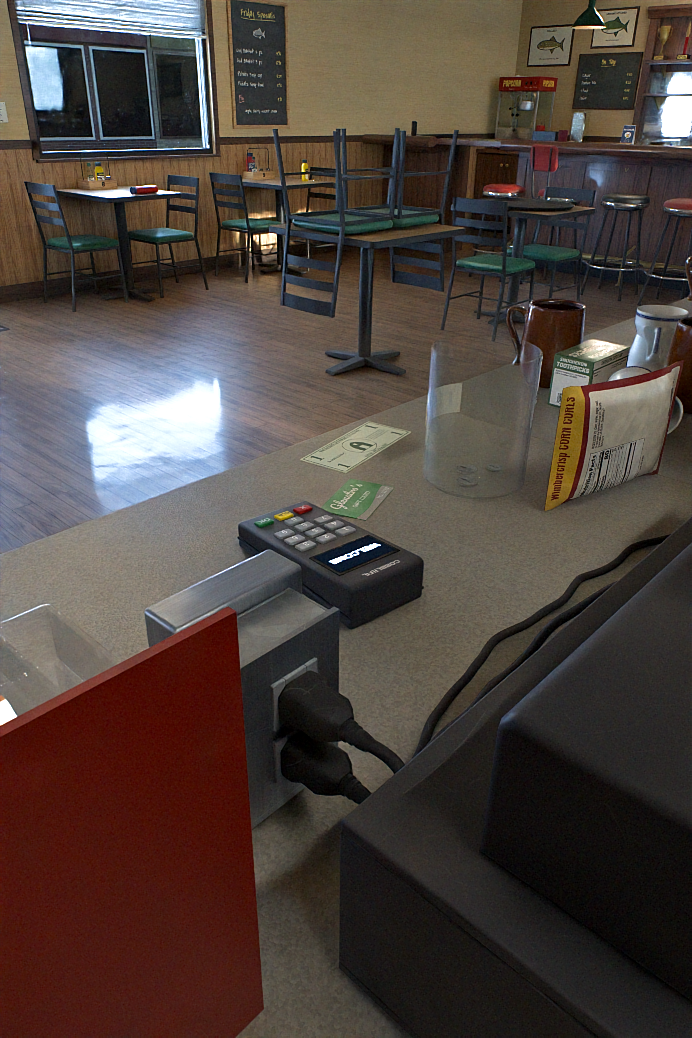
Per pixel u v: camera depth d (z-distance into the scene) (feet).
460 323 17.315
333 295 12.307
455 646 1.941
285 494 2.696
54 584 2.167
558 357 3.445
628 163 20.732
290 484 2.769
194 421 11.645
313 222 12.386
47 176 18.225
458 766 1.108
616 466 2.622
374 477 2.832
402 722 1.697
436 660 1.891
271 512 2.376
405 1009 1.083
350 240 11.967
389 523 2.517
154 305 18.470
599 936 0.882
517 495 2.716
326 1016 1.143
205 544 2.379
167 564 2.271
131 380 13.356
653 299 19.878
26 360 14.320
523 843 0.905
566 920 0.899
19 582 2.174
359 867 1.031
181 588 2.158
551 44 28.474
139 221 20.357
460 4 26.370
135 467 10.123
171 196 17.921
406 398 12.719
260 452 10.625
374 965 1.101
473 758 1.122
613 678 0.909
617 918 0.841
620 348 3.540
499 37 28.444
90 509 9.047
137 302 18.729
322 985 1.184
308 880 1.345
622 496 2.720
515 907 0.913
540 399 3.635
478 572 2.256
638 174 20.690
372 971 1.112
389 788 1.070
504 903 0.917
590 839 0.827
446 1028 1.021
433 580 2.214
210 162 21.319
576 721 0.844
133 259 20.605
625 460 2.637
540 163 19.703
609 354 3.448
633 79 26.971
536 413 3.464
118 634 1.966
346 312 18.107
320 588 2.034
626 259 21.010
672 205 17.873
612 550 2.381
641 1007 0.812
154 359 14.493
